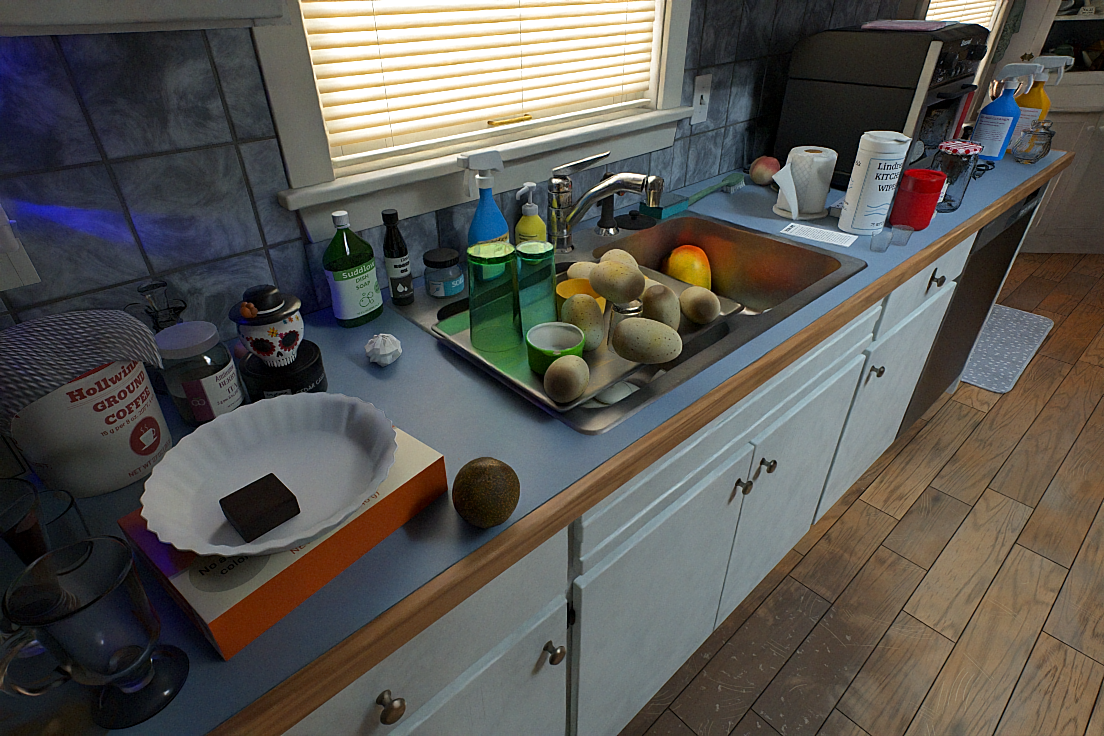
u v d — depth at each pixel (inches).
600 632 38.11
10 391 23.62
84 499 27.71
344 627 22.09
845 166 63.71
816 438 53.78
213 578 21.36
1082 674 57.57
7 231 29.06
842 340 47.63
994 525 72.57
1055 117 125.70
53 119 29.69
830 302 43.27
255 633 21.61
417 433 31.34
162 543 22.72
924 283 57.23
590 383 34.60
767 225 56.52
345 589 23.44
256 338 30.58
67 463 26.50
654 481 34.70
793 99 64.98
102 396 26.03
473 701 30.51
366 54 39.18
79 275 32.79
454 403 33.51
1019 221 74.16
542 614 32.45
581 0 48.86
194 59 32.42
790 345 38.33
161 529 21.40
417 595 23.15
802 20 69.41
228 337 39.39
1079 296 122.06
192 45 32.14
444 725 29.50
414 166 42.65
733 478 43.44
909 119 57.99
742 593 57.74
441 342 39.12
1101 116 124.92
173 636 21.92
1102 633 61.03
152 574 24.01
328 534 22.95
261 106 35.38
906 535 71.32
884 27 57.44
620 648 41.59
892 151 50.00
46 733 19.26
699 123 64.06
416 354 37.91
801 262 51.93
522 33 46.52
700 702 55.27
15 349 25.68
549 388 31.22
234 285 38.34
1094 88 122.42
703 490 40.42
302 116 36.82
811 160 55.20
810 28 71.14
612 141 55.88
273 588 21.55
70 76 29.54
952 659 58.69
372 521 24.45
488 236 44.71
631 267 35.07
